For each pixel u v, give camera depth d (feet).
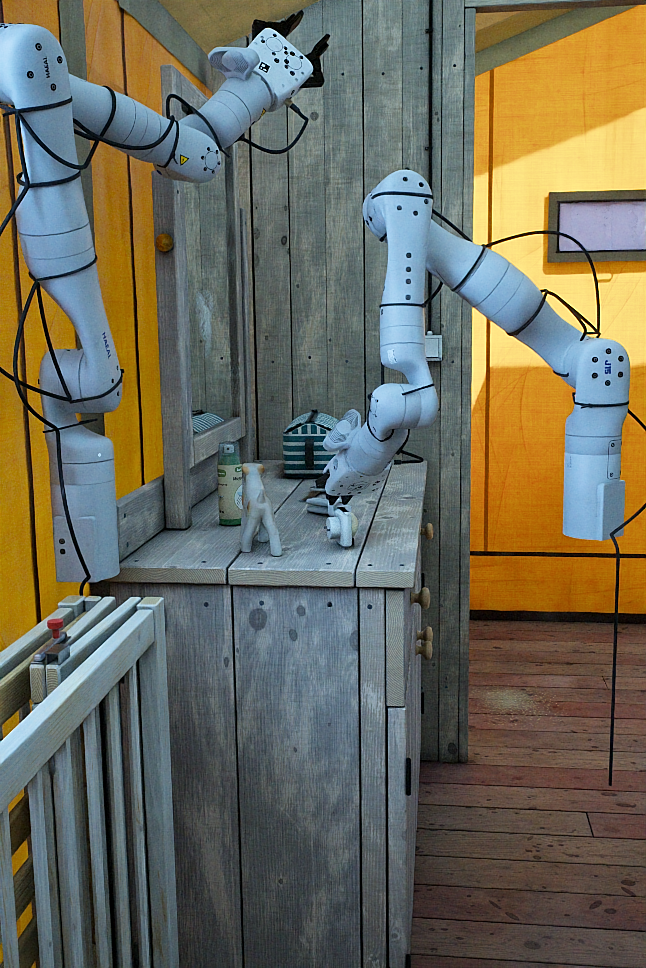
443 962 6.127
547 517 12.698
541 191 12.045
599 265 12.105
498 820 7.846
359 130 8.078
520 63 11.838
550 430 12.513
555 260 12.150
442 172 8.051
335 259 8.271
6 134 4.545
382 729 4.891
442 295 8.211
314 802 4.998
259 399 8.542
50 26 5.067
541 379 12.417
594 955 6.175
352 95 8.040
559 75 11.799
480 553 12.873
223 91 4.794
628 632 12.437
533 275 12.217
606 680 10.816
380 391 4.832
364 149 8.098
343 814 4.990
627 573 12.670
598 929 6.436
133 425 6.478
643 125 11.798
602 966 6.081
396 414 4.804
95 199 5.742
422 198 4.830
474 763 8.849
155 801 4.324
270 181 8.230
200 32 7.823
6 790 2.771
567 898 6.782
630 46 11.669
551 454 12.560
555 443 12.532
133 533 5.111
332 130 8.104
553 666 11.271
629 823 7.771
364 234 8.297
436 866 7.201
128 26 6.329
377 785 4.943
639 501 12.510
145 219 6.724
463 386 8.313
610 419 5.174
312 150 8.150
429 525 7.408
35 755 2.967
